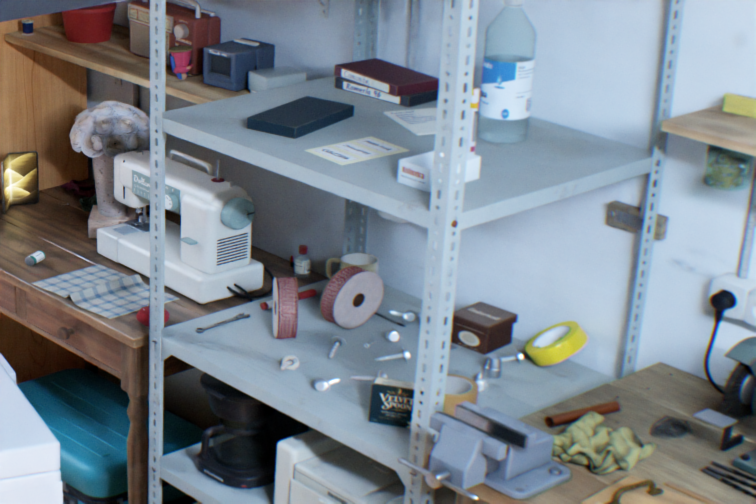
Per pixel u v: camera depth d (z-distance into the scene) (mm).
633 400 2818
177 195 3565
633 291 2979
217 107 3181
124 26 4116
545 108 3076
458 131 2517
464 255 3349
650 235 2904
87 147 3820
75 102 4288
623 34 2883
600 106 2966
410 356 3188
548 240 3150
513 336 3289
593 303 3094
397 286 3539
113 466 3881
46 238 3955
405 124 3033
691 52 2772
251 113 3137
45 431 2837
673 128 2619
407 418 2891
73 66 4246
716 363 2885
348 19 3458
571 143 2917
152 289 3290
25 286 3699
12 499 2815
